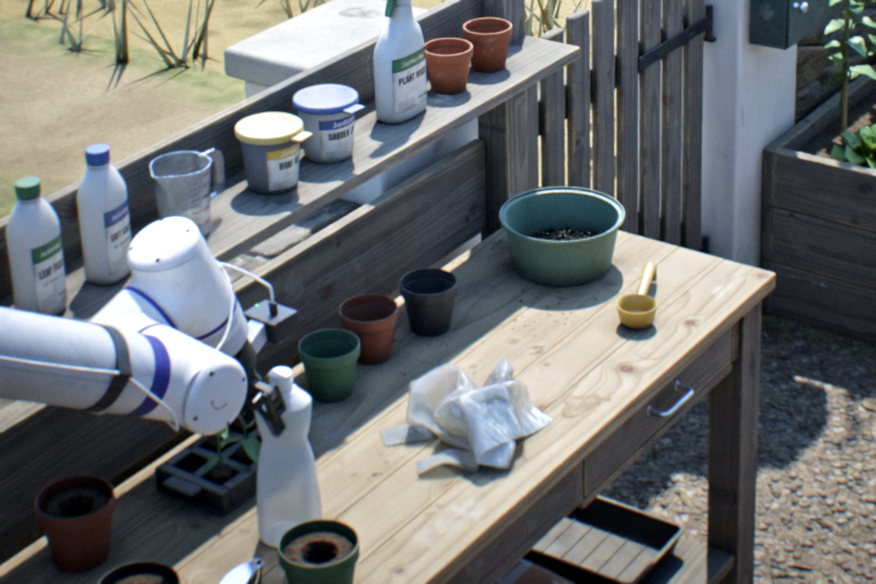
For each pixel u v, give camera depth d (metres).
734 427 3.554
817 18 4.843
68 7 7.157
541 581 3.418
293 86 3.160
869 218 4.839
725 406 3.551
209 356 2.325
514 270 3.518
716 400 3.559
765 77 4.902
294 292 3.259
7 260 2.685
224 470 2.825
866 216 4.842
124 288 2.473
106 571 2.680
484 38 3.438
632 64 4.462
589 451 2.990
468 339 3.280
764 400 4.696
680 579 3.566
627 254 3.571
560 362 3.201
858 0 5.506
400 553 2.707
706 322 3.321
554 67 3.526
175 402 2.285
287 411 2.650
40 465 2.811
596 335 3.285
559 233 3.575
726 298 3.402
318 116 3.067
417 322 3.281
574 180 4.327
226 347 2.529
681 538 3.686
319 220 3.516
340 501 2.831
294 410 2.651
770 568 4.058
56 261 2.614
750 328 3.500
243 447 2.882
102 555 2.688
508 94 3.407
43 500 2.700
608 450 3.123
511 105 3.652
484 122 3.681
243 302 3.147
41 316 2.159
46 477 2.826
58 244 2.614
